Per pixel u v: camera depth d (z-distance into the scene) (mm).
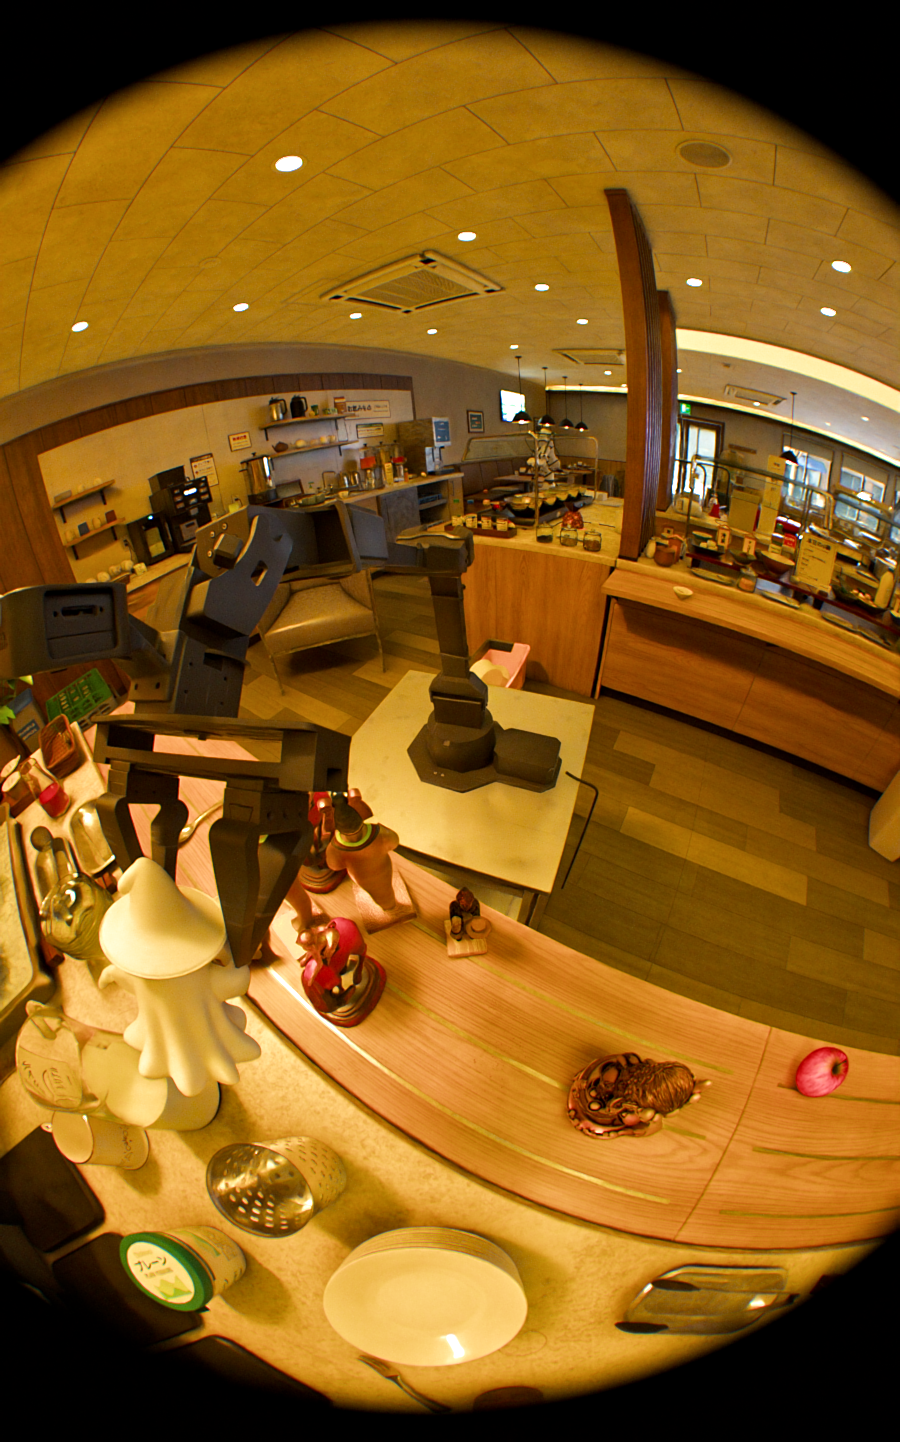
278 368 2583
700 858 1256
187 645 146
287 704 2306
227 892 137
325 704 2268
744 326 1339
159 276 783
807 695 1266
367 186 551
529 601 1998
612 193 456
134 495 2180
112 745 172
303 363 2737
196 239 621
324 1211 165
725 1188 123
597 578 1694
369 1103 301
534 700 896
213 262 850
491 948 449
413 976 429
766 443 4543
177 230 505
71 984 334
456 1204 175
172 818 187
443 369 4152
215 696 165
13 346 591
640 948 1047
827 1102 143
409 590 3549
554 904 1233
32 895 441
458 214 800
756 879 1120
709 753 1665
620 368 3920
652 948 1037
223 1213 107
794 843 1181
